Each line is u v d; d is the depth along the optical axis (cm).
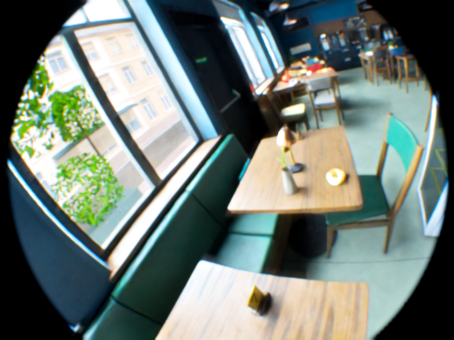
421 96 181.1
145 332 55.1
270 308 40.5
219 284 54.4
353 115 240.2
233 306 45.5
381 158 82.2
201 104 129.3
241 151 148.3
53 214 54.0
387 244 77.3
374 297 66.7
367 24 385.2
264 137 253.7
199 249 93.6
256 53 304.6
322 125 260.0
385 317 53.8
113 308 50.2
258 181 93.7
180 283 78.3
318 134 103.6
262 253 88.6
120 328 48.2
